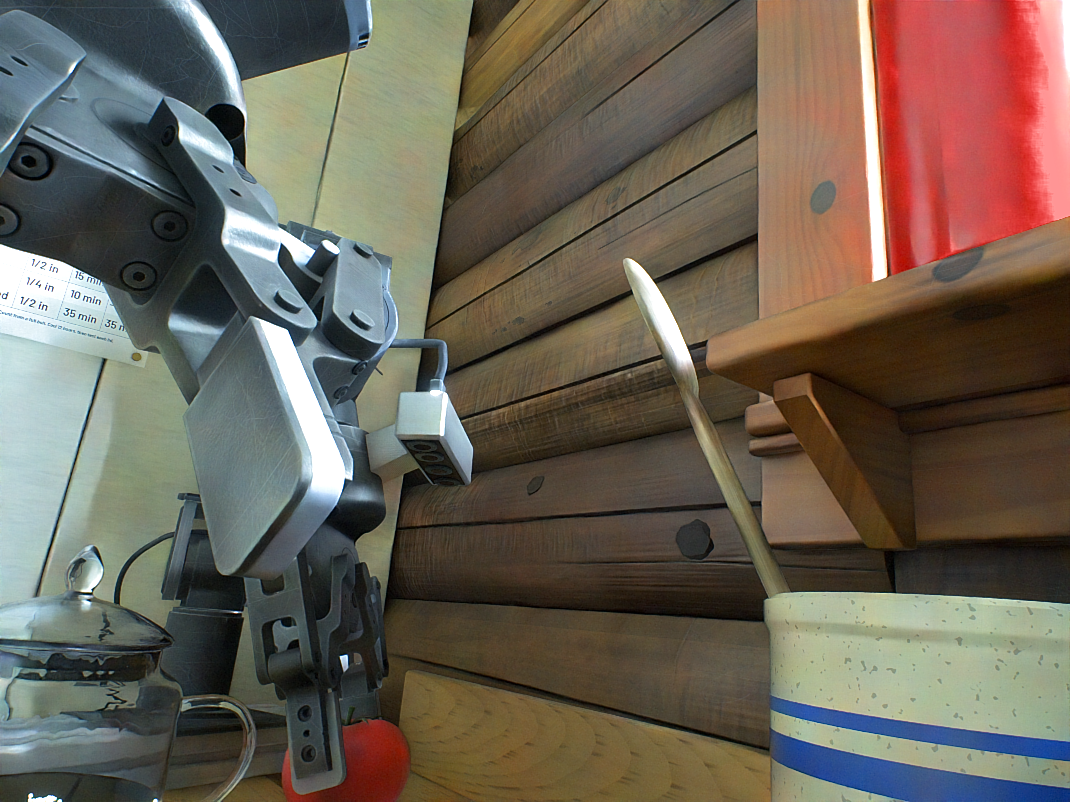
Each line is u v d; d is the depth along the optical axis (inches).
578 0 37.21
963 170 11.45
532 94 37.19
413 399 14.11
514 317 33.25
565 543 25.68
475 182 42.36
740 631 19.57
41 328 29.11
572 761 20.32
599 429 26.69
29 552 27.51
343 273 6.26
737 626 19.80
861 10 19.83
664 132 28.15
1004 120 11.33
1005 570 14.51
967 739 7.91
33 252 4.95
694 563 20.71
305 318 4.92
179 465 31.24
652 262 26.38
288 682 11.91
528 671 25.64
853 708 8.77
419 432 13.84
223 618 24.81
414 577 34.87
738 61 25.07
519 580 27.90
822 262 18.56
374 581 16.81
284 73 37.92
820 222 18.93
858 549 16.84
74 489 28.77
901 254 12.29
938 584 15.47
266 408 4.01
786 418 14.30
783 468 18.05
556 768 20.78
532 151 35.09
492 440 32.19
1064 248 9.55
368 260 7.12
